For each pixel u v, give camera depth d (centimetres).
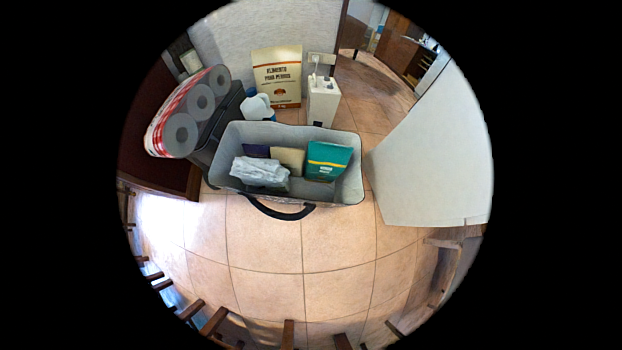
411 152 24.0
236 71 39.7
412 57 62.9
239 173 26.9
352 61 109.4
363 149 55.4
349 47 79.1
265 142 42.5
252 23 15.9
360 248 40.5
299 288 34.2
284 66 35.3
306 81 54.0
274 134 37.5
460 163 9.4
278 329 23.1
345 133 32.3
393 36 66.7
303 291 33.7
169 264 25.9
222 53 26.0
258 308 28.3
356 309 28.8
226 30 14.6
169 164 25.8
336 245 41.0
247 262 36.8
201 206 42.5
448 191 13.6
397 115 69.7
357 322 24.5
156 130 9.9
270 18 15.5
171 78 13.7
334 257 39.4
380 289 32.3
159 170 20.6
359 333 19.7
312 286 34.7
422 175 21.8
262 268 36.5
